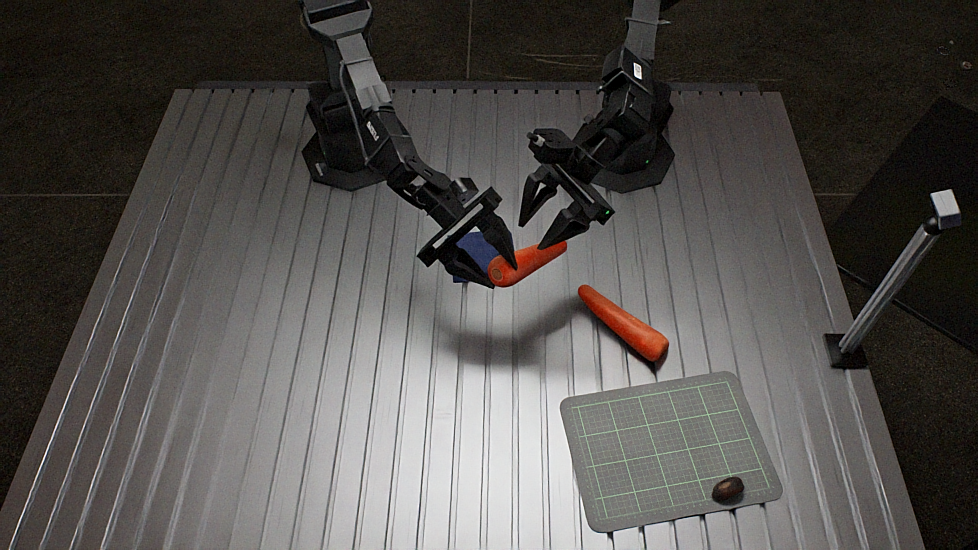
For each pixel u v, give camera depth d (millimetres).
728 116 1593
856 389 1195
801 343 1248
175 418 1187
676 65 2862
